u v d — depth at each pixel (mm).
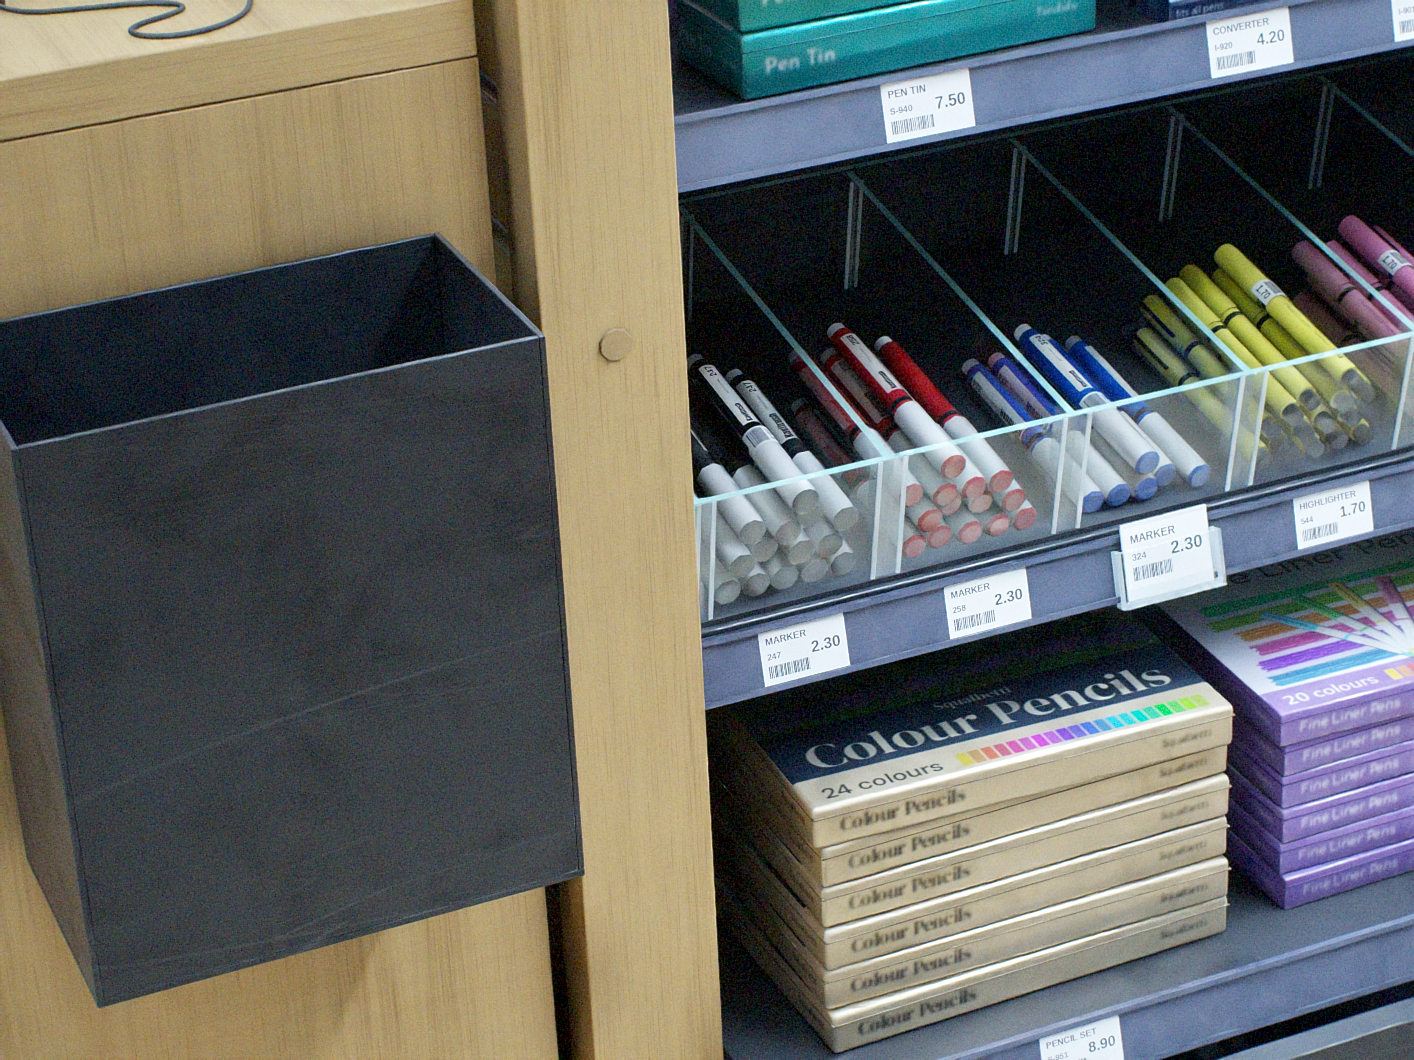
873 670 1744
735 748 1718
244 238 1426
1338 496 1728
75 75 1366
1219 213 1937
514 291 1503
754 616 1620
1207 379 1762
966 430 1674
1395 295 1804
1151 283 1873
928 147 1870
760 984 1747
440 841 1423
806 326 1828
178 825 1367
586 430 1510
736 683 1616
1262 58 1613
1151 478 1693
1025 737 1676
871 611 1637
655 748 1598
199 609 1330
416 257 1448
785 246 1858
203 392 1433
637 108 1455
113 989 1386
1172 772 1711
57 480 1282
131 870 1366
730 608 1620
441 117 1440
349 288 1441
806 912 1677
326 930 1417
